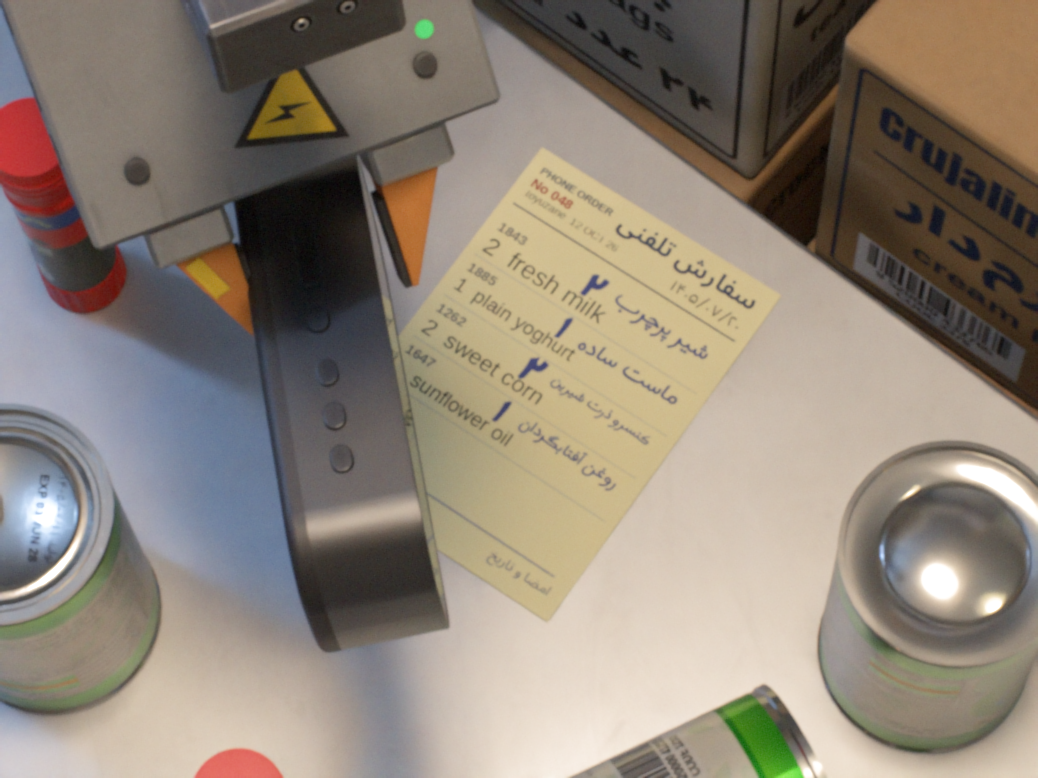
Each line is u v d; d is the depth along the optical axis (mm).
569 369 1084
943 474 953
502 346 1088
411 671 1046
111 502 955
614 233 1103
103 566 958
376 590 771
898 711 991
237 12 620
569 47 1348
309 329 790
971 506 949
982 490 952
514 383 1083
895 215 1233
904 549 945
